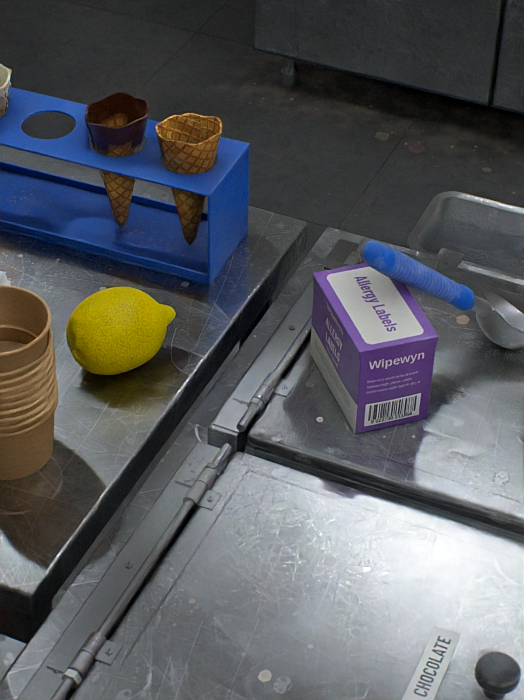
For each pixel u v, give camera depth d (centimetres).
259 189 321.4
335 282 131.8
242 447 133.6
